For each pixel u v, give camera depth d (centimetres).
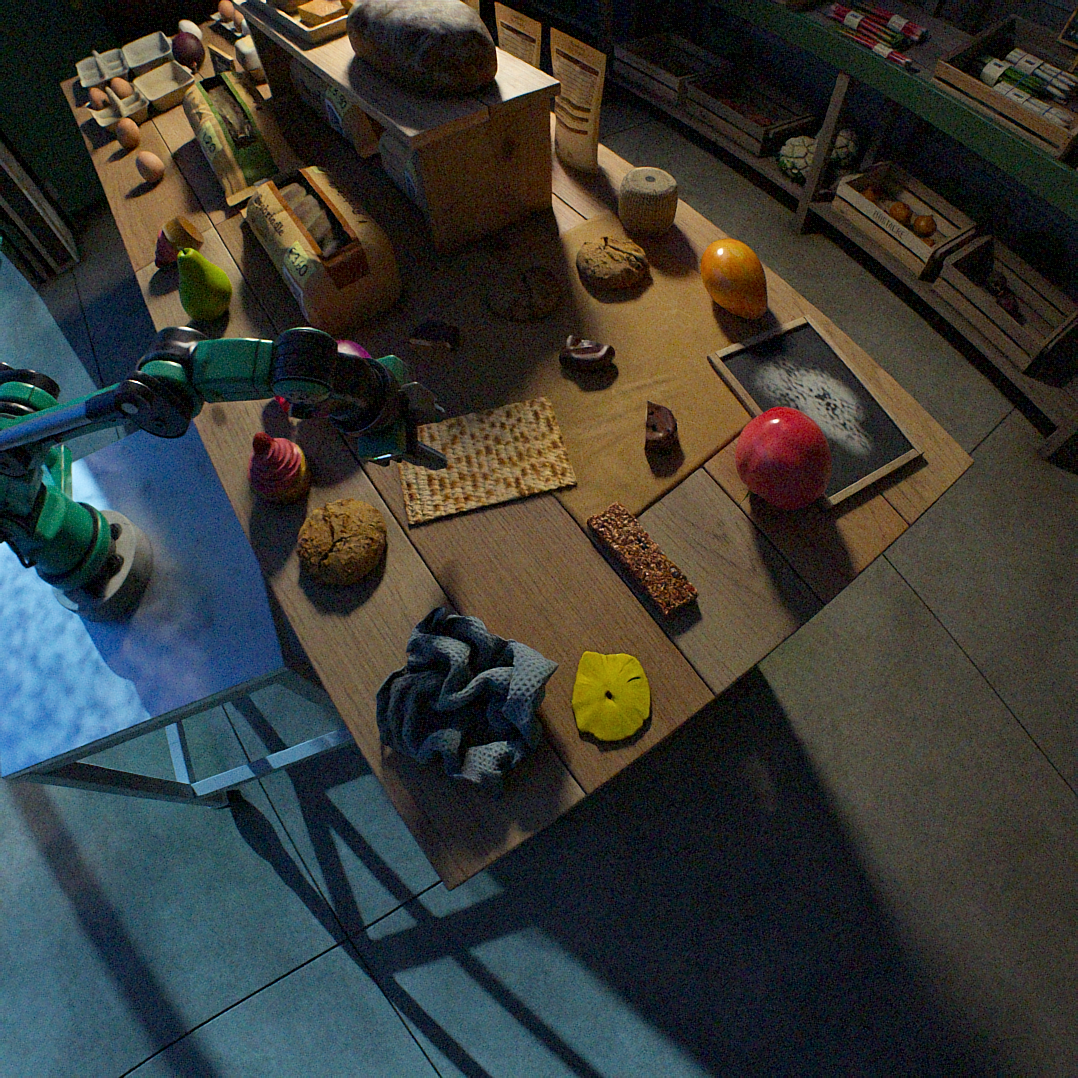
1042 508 149.5
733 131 192.3
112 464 84.0
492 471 63.5
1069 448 157.5
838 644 137.2
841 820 121.0
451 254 77.8
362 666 56.1
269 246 70.5
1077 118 116.5
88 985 108.7
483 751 50.2
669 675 55.0
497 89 63.5
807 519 60.7
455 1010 108.4
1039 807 117.8
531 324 71.9
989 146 120.1
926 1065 98.5
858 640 137.3
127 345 184.8
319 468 64.9
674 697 54.2
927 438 64.4
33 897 116.1
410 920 116.3
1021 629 135.7
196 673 70.8
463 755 51.2
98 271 203.5
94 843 121.7
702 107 196.9
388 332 72.4
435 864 48.9
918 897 112.5
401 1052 104.7
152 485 82.1
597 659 55.1
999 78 120.9
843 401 66.1
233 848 122.3
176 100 102.5
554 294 71.6
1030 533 146.5
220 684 70.2
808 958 109.4
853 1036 101.9
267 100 100.7
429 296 74.7
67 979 109.1
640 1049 103.9
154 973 110.2
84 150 193.3
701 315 72.0
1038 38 118.9
